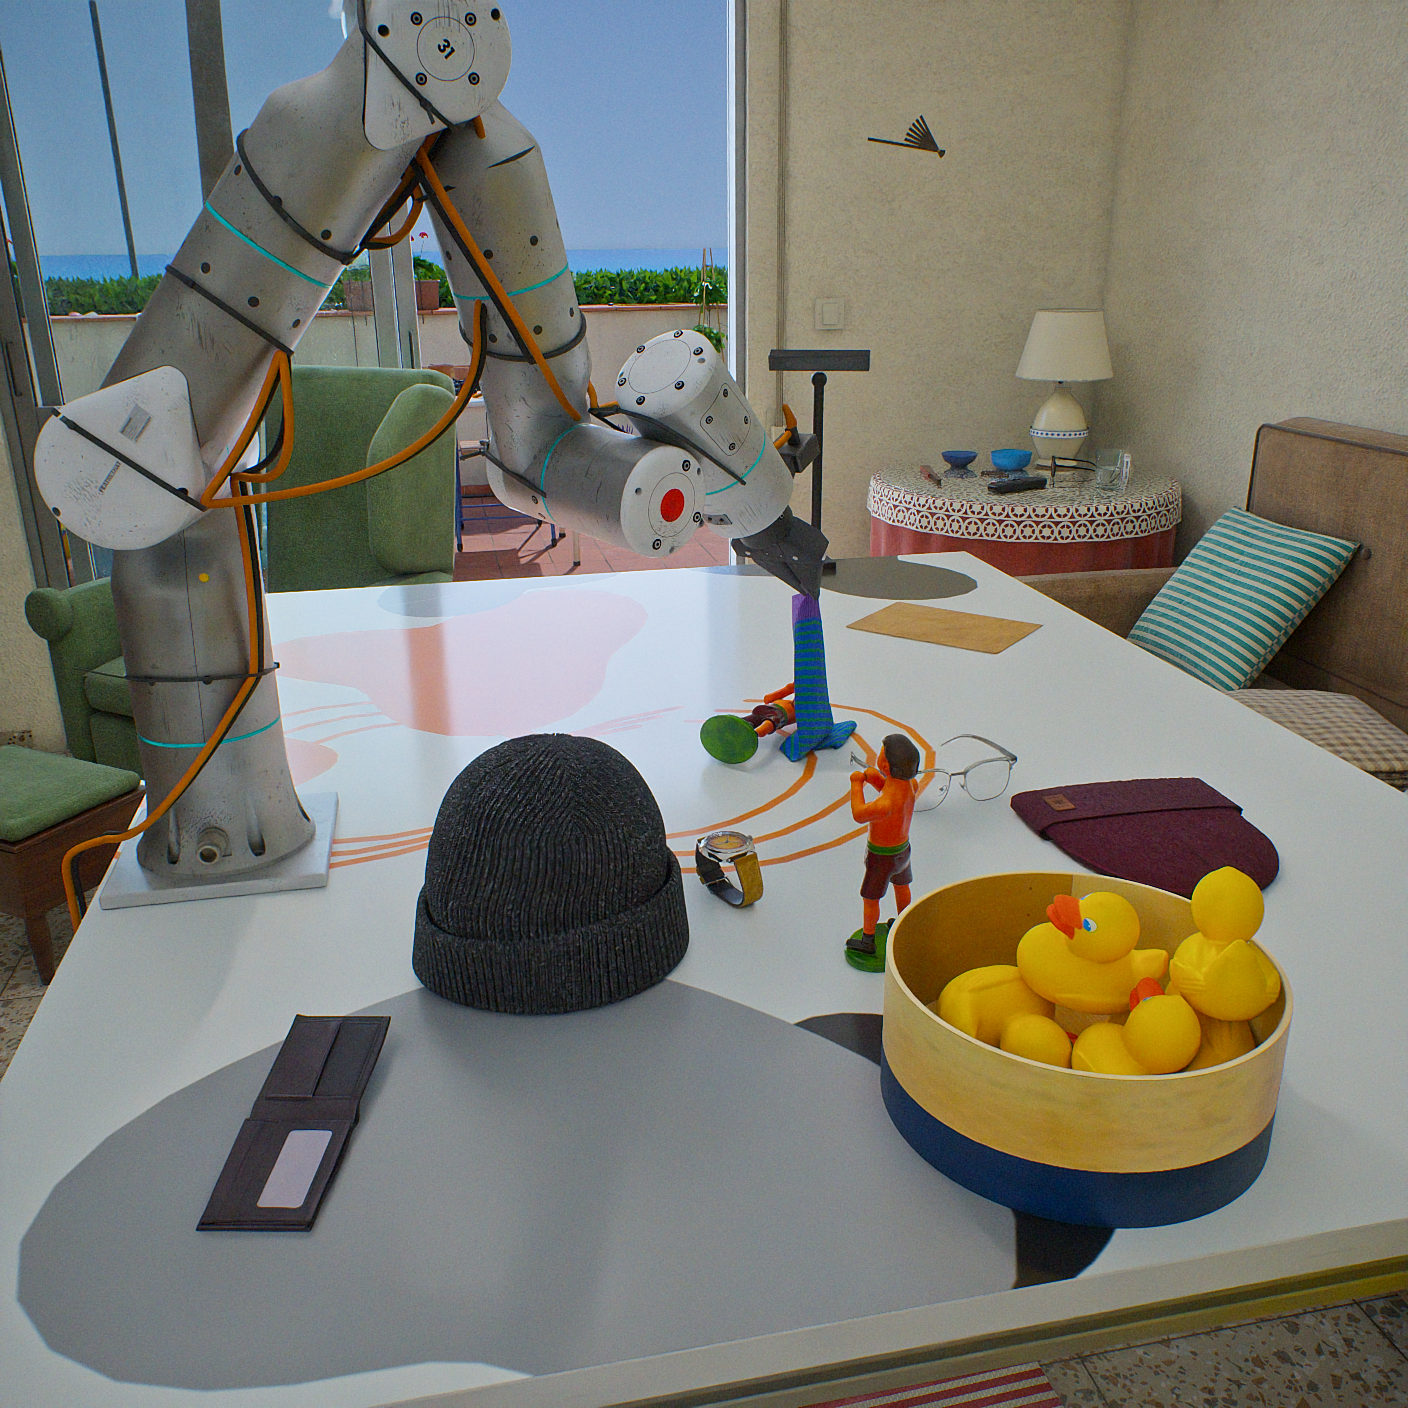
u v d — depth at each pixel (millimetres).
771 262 3550
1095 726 1491
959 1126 754
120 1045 910
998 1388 1550
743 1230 733
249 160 903
